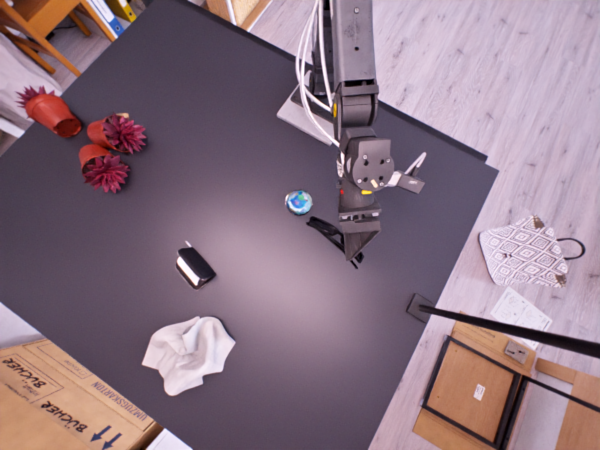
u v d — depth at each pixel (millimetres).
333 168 763
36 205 728
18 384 837
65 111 725
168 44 861
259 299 675
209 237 712
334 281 687
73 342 647
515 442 1242
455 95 1691
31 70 1475
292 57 857
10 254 696
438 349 1335
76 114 796
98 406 921
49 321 658
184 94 816
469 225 726
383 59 1751
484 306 1386
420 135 791
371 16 359
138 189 742
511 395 1249
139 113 799
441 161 771
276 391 626
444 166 767
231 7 1512
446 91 1697
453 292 1401
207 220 723
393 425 1254
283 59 851
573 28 1828
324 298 677
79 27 1710
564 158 1593
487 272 1428
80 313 663
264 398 622
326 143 775
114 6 1670
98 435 822
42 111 697
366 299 678
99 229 714
